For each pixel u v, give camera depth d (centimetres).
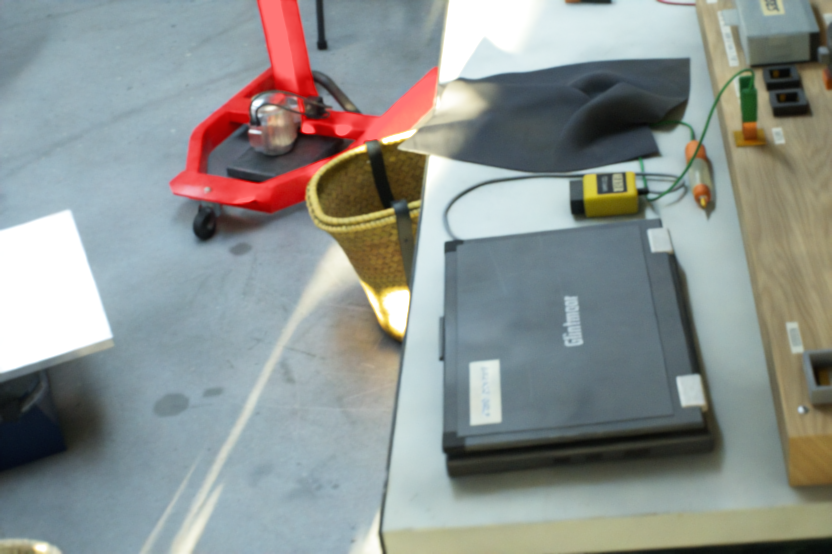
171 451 267.8
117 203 346.1
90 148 371.5
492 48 182.3
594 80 168.2
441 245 147.4
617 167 154.8
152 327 301.6
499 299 132.7
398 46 394.0
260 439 267.1
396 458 122.0
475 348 127.2
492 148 161.4
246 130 366.9
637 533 113.3
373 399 271.9
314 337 290.6
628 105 159.6
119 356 294.8
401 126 346.8
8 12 457.0
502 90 170.3
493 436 117.5
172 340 296.7
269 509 251.2
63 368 294.1
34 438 268.6
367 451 260.1
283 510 250.5
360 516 246.6
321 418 269.5
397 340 285.8
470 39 185.3
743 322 130.1
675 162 154.0
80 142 375.1
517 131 163.9
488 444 116.9
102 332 260.8
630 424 116.3
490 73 176.8
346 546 241.2
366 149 282.8
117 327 303.4
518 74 175.1
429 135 166.0
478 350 126.9
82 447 272.4
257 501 253.3
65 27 439.5
